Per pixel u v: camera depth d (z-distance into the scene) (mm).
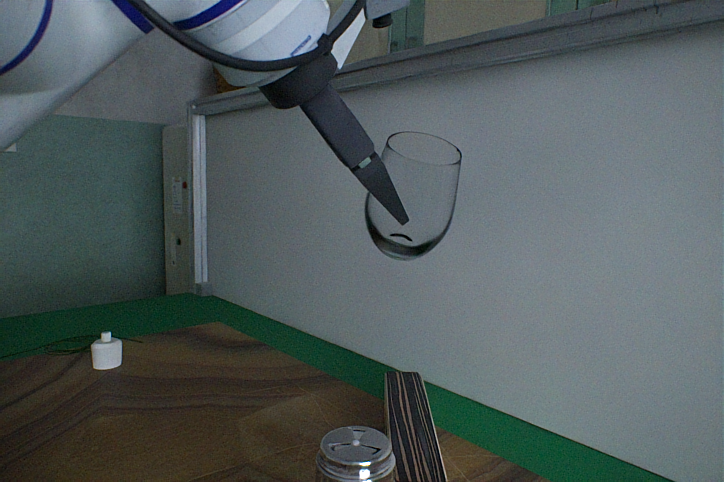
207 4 307
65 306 2187
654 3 564
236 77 354
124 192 2298
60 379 874
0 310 2035
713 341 576
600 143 655
